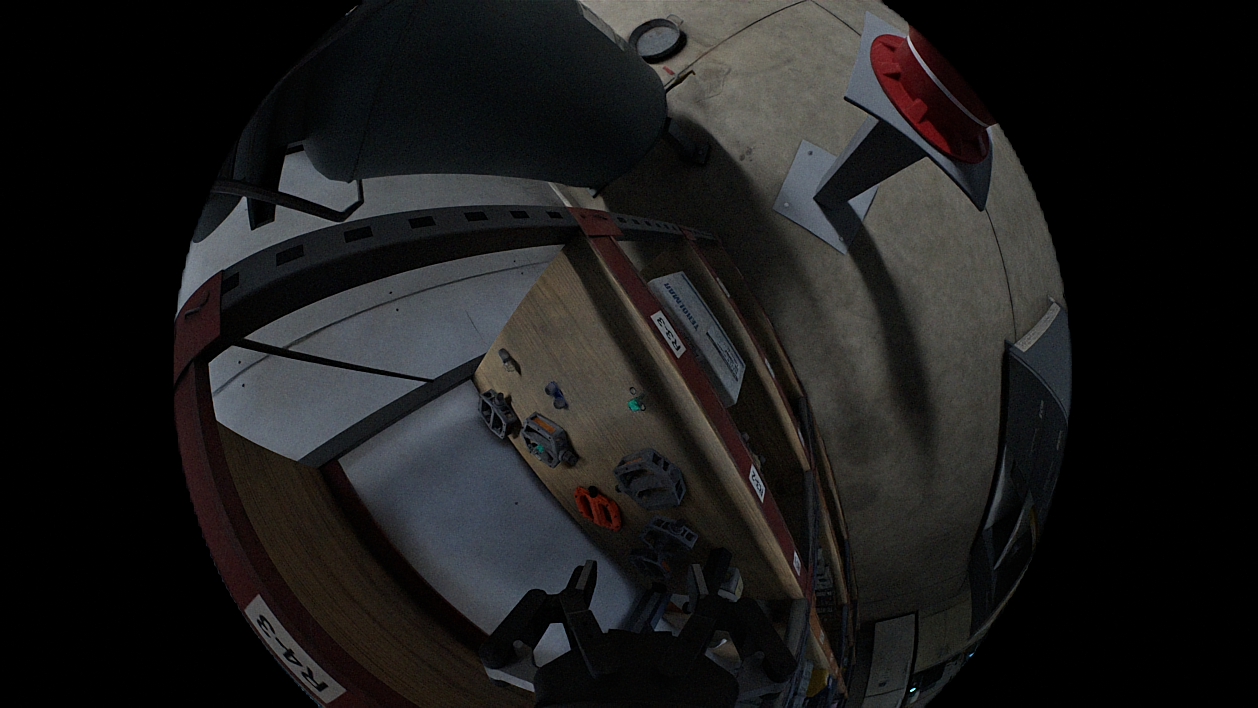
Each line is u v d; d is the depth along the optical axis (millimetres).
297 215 297
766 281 1057
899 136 153
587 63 319
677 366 302
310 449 275
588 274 303
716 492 344
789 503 753
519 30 178
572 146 536
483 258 776
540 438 469
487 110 299
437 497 446
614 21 646
